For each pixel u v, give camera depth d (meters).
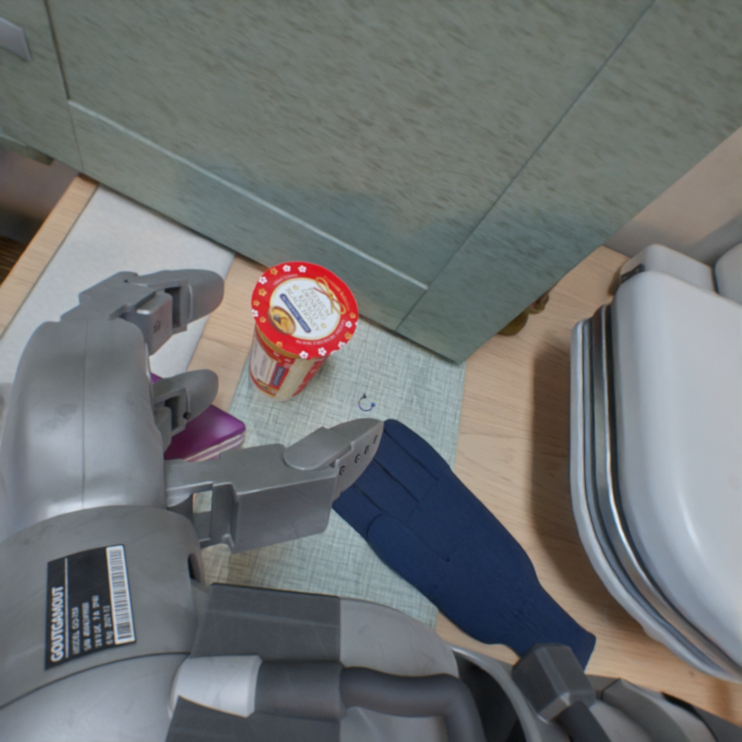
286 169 0.337
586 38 0.219
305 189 0.347
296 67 0.275
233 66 0.287
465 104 0.261
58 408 0.127
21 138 0.398
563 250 0.313
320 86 0.280
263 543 0.162
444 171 0.298
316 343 0.306
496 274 0.349
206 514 0.166
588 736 0.089
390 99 0.272
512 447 0.457
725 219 0.559
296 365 0.322
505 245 0.325
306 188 0.345
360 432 0.189
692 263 0.544
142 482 0.126
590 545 0.337
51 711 0.074
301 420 0.400
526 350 0.510
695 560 0.271
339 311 0.321
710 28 0.200
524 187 0.286
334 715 0.080
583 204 0.283
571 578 0.423
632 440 0.315
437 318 0.411
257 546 0.161
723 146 0.488
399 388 0.441
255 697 0.080
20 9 0.300
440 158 0.292
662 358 0.324
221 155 0.346
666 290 0.350
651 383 0.320
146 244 0.418
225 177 0.363
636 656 0.413
